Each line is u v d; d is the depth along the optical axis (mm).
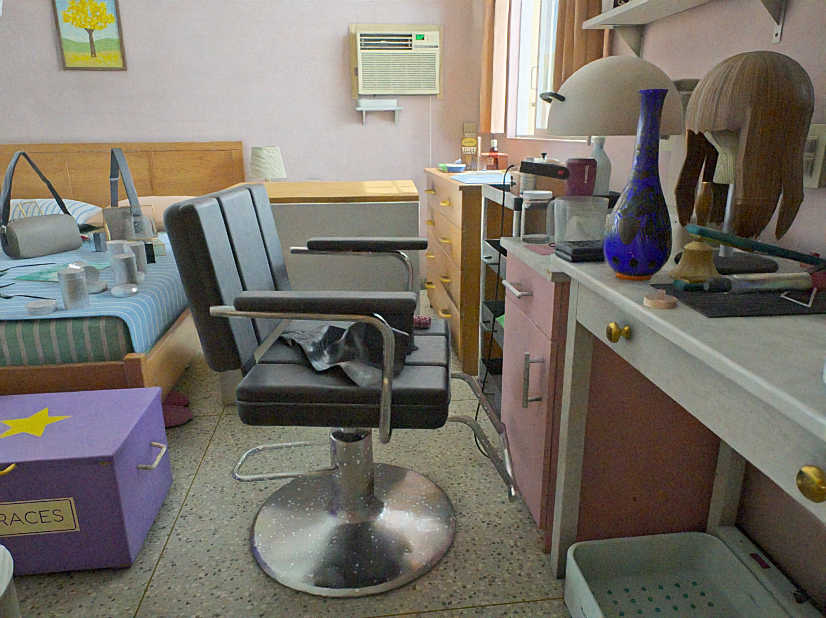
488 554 1427
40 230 2441
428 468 1790
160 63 3224
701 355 683
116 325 1674
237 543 1473
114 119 3278
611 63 1227
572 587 1224
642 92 898
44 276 2102
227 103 3323
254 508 1609
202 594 1312
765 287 804
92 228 3197
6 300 1824
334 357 1308
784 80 899
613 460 1370
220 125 3353
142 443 1478
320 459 1845
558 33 2014
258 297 1060
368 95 3399
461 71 3421
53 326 1653
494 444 1923
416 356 1345
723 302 834
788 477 601
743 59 934
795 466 590
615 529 1430
